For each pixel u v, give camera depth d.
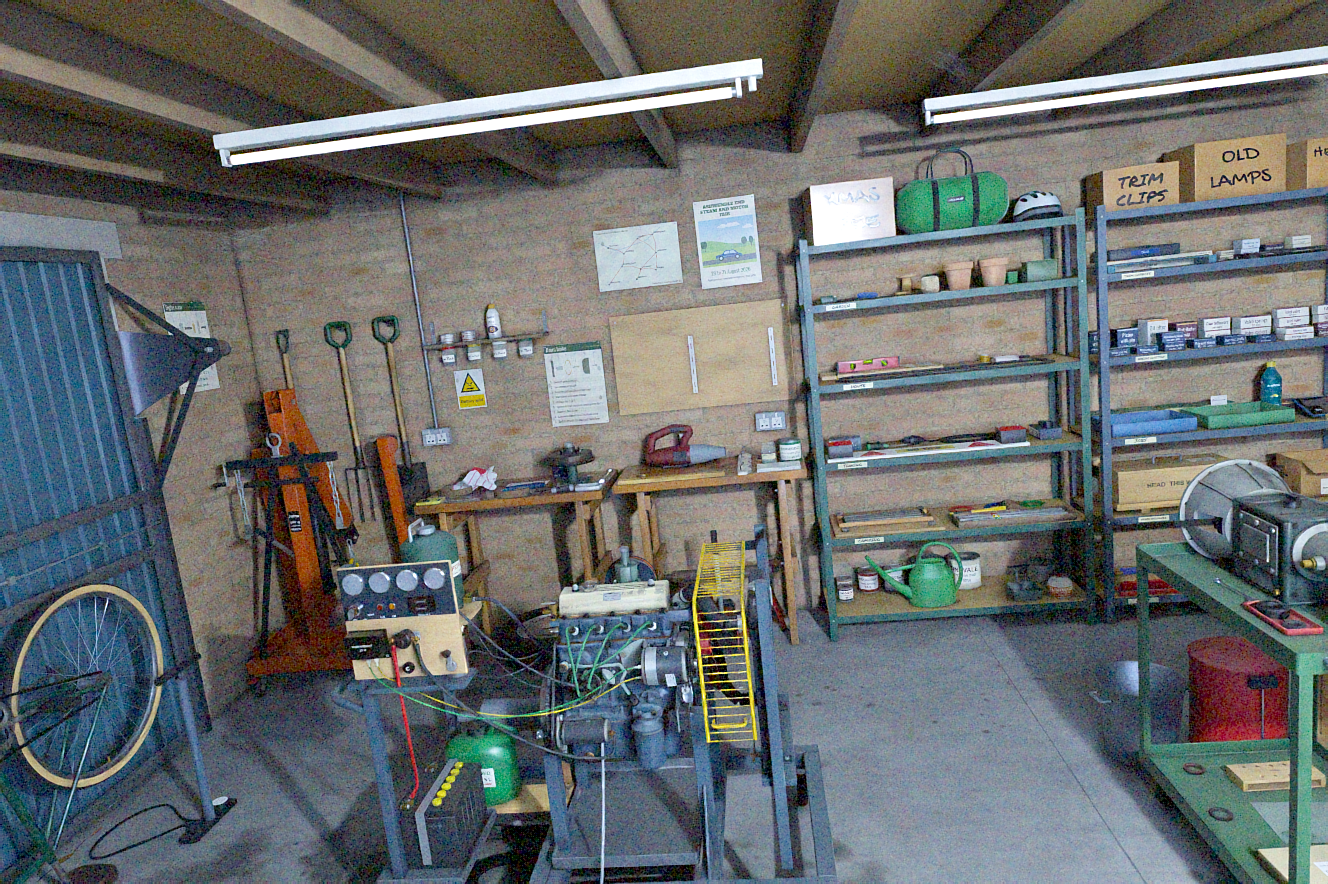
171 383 3.624
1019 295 4.177
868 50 3.044
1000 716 3.272
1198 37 2.709
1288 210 3.996
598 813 2.569
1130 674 3.010
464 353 4.492
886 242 3.774
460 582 2.647
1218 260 3.790
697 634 2.167
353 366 4.564
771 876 2.525
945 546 4.092
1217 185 3.658
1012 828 2.620
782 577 4.539
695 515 4.525
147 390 3.640
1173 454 3.966
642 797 2.626
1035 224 3.702
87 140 2.829
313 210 4.303
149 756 3.574
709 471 4.142
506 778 2.645
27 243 3.219
